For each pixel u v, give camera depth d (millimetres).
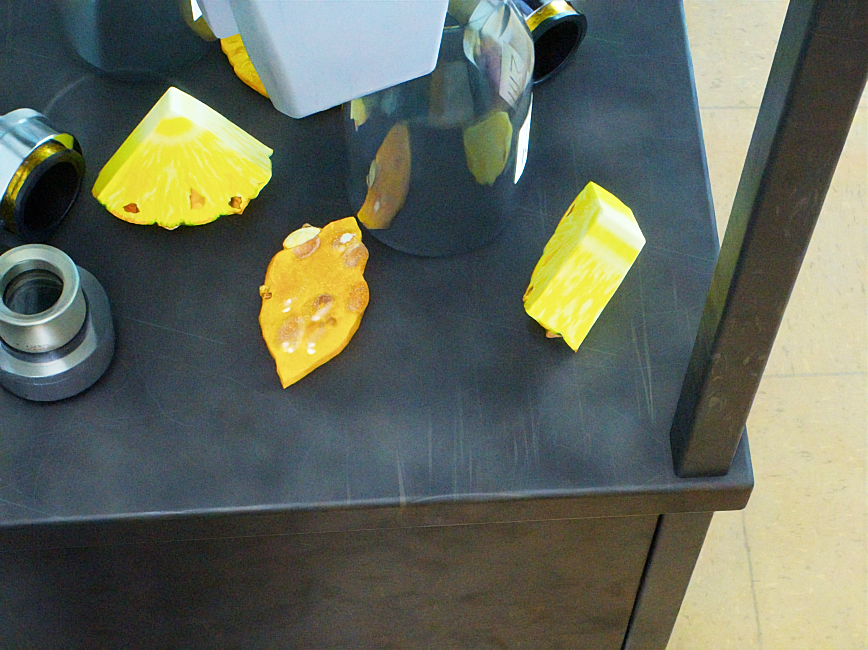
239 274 816
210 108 798
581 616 964
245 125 847
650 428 816
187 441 783
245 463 782
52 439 774
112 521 766
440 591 909
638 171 866
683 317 839
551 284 790
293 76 621
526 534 856
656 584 924
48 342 746
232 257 819
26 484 765
